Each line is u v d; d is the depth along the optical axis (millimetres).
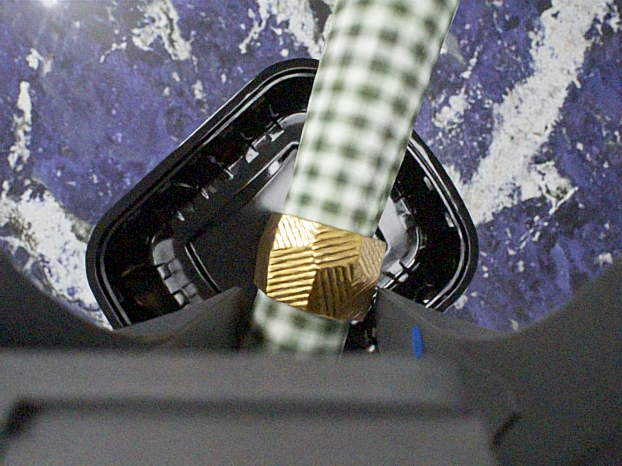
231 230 281
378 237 283
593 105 281
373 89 129
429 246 268
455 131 280
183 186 240
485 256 286
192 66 275
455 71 278
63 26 272
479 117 280
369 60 129
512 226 285
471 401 69
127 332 80
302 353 132
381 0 129
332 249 128
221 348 118
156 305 256
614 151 283
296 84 225
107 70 274
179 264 279
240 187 276
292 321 132
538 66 278
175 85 275
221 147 237
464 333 81
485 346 65
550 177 283
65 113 275
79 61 273
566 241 287
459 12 275
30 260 281
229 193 276
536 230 286
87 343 53
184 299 280
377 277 141
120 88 275
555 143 282
